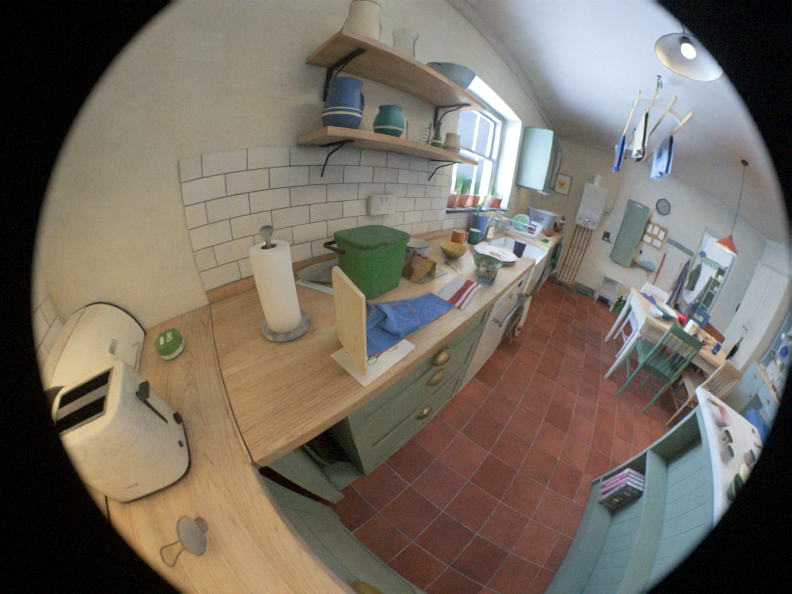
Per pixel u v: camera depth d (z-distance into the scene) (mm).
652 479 356
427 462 991
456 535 622
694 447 270
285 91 443
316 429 339
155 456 111
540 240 1822
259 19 198
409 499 795
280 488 329
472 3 493
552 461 951
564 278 3528
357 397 407
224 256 560
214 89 278
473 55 849
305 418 343
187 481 149
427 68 512
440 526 668
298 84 456
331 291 727
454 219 1507
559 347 1938
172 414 207
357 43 340
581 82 972
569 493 737
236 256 595
